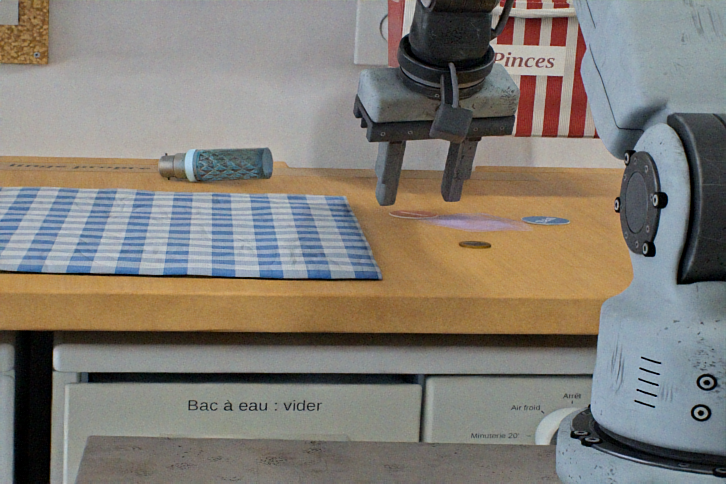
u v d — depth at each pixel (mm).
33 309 1165
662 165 785
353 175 1735
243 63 1796
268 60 1798
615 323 808
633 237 810
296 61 1802
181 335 1253
